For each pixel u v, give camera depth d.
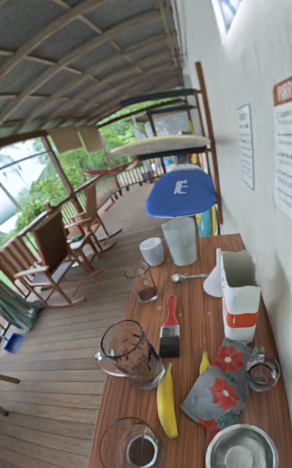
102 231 3.607
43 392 1.693
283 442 0.325
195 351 0.480
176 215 0.885
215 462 0.324
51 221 1.638
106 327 1.923
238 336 0.423
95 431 0.430
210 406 0.371
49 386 1.707
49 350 1.982
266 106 0.183
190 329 0.520
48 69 0.787
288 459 0.307
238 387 0.403
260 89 0.169
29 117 1.581
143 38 0.795
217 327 0.502
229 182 0.745
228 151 0.589
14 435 1.507
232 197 0.755
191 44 0.445
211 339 0.487
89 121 3.332
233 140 0.464
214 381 0.387
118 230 3.122
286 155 0.197
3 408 1.632
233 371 0.422
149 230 2.991
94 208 2.628
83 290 2.453
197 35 0.277
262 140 0.258
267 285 0.464
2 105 0.977
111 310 2.048
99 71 1.311
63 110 1.948
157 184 1.464
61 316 2.263
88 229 2.602
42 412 1.568
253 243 0.544
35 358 1.981
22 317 2.302
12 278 2.467
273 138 0.214
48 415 1.535
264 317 0.483
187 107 1.106
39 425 1.502
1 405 1.751
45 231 1.609
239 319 0.377
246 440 0.336
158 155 0.974
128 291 2.155
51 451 1.348
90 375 1.651
